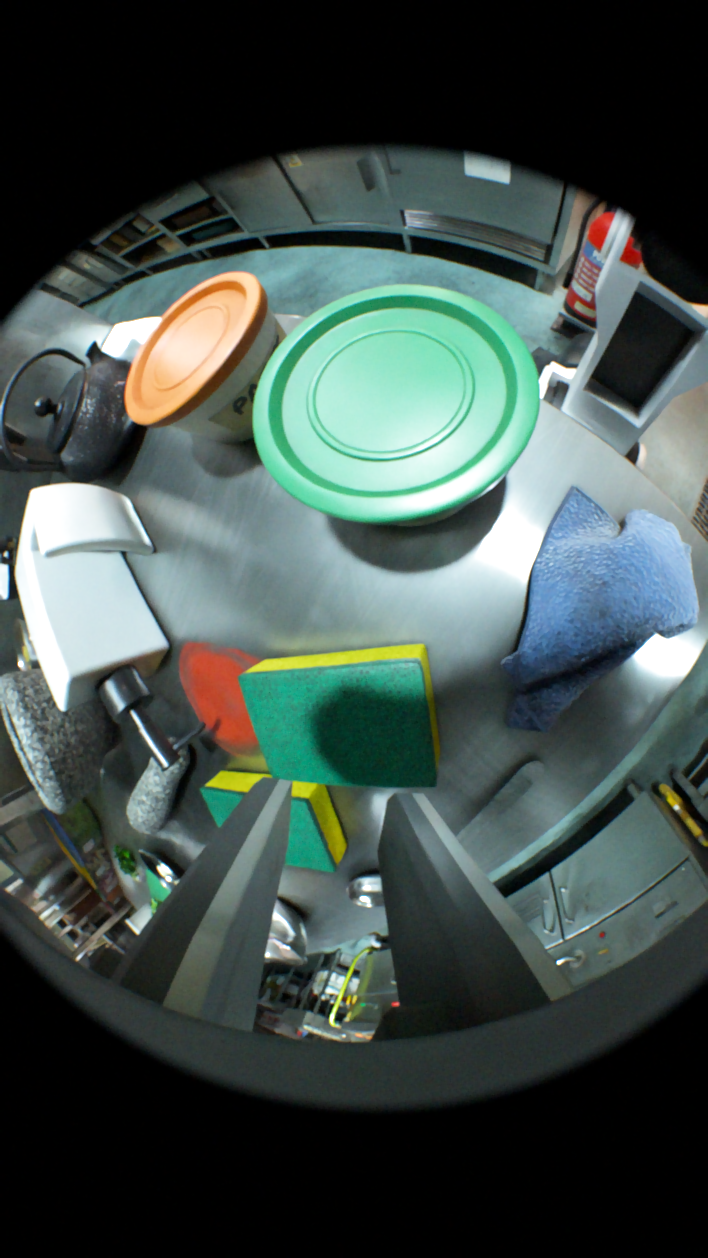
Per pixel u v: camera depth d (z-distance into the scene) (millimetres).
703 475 619
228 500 169
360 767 143
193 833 262
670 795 717
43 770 145
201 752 220
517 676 130
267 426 86
